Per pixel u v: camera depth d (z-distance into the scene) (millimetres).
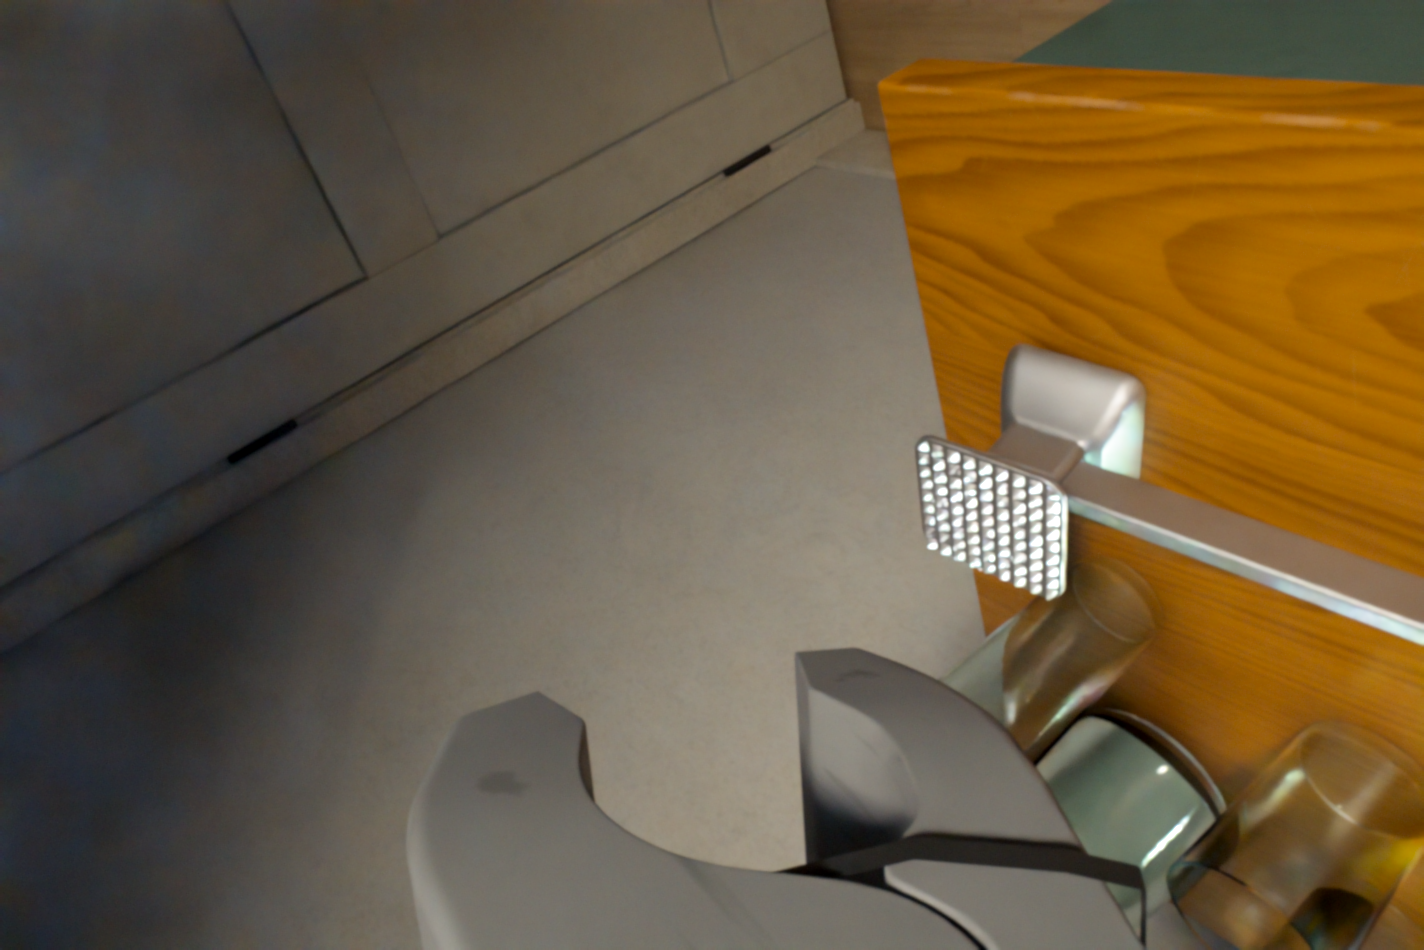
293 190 1357
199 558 1352
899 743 153
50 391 1266
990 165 446
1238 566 402
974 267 487
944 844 127
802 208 1691
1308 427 396
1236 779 543
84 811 1035
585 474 1259
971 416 549
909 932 117
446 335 1527
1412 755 443
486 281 1539
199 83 1259
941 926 117
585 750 168
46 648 1285
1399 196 325
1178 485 463
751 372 1338
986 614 644
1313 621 445
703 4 1620
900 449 1130
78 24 1173
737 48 1668
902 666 187
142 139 1242
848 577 998
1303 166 343
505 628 1077
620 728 927
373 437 1480
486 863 133
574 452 1305
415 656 1081
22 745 1146
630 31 1563
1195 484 455
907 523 1034
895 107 471
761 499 1128
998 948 114
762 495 1133
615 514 1179
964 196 468
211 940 868
